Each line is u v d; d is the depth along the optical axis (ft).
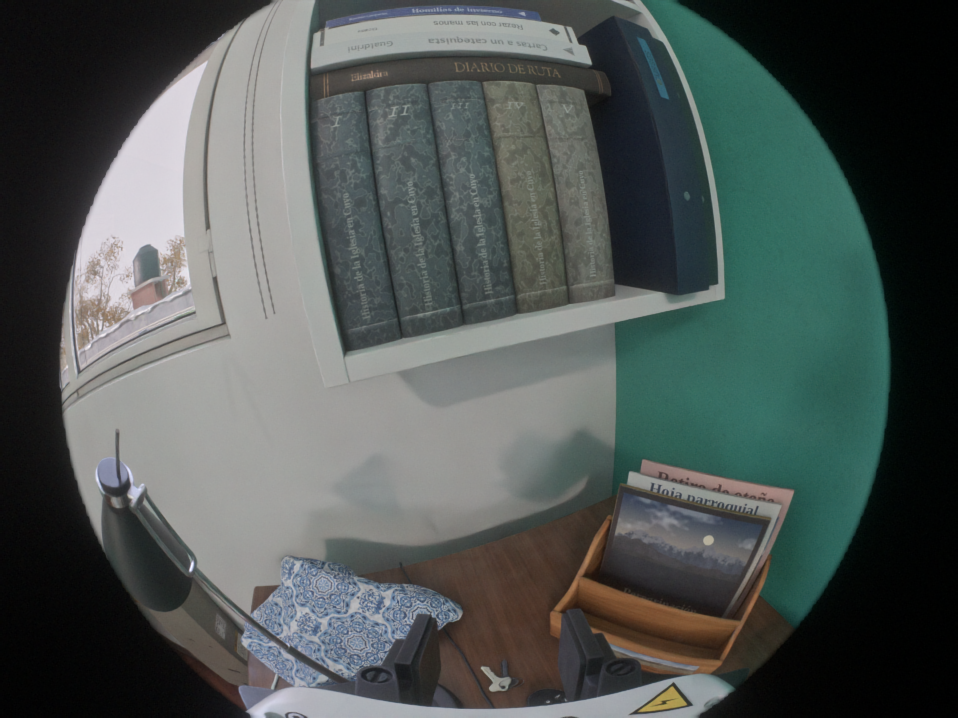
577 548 1.680
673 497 1.134
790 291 0.893
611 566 1.307
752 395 1.184
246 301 1.506
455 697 0.922
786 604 0.780
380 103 0.722
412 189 0.814
